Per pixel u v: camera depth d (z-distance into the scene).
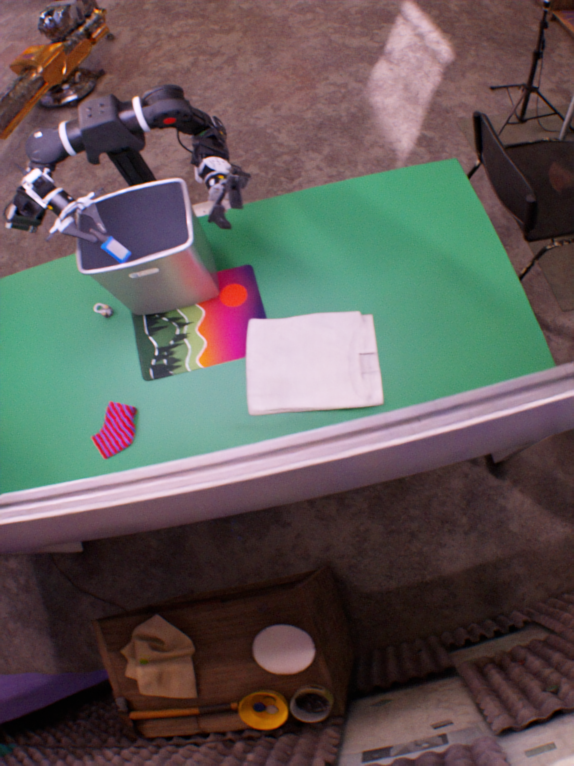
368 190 1.563
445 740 0.911
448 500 2.035
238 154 2.669
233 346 1.462
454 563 1.955
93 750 1.139
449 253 1.468
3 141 2.987
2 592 2.130
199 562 2.082
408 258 1.479
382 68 2.755
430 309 1.426
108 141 1.314
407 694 1.318
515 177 1.616
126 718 1.171
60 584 2.115
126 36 3.161
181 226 1.486
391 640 1.890
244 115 2.753
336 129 2.644
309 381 1.396
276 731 1.170
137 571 2.099
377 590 1.962
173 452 1.397
